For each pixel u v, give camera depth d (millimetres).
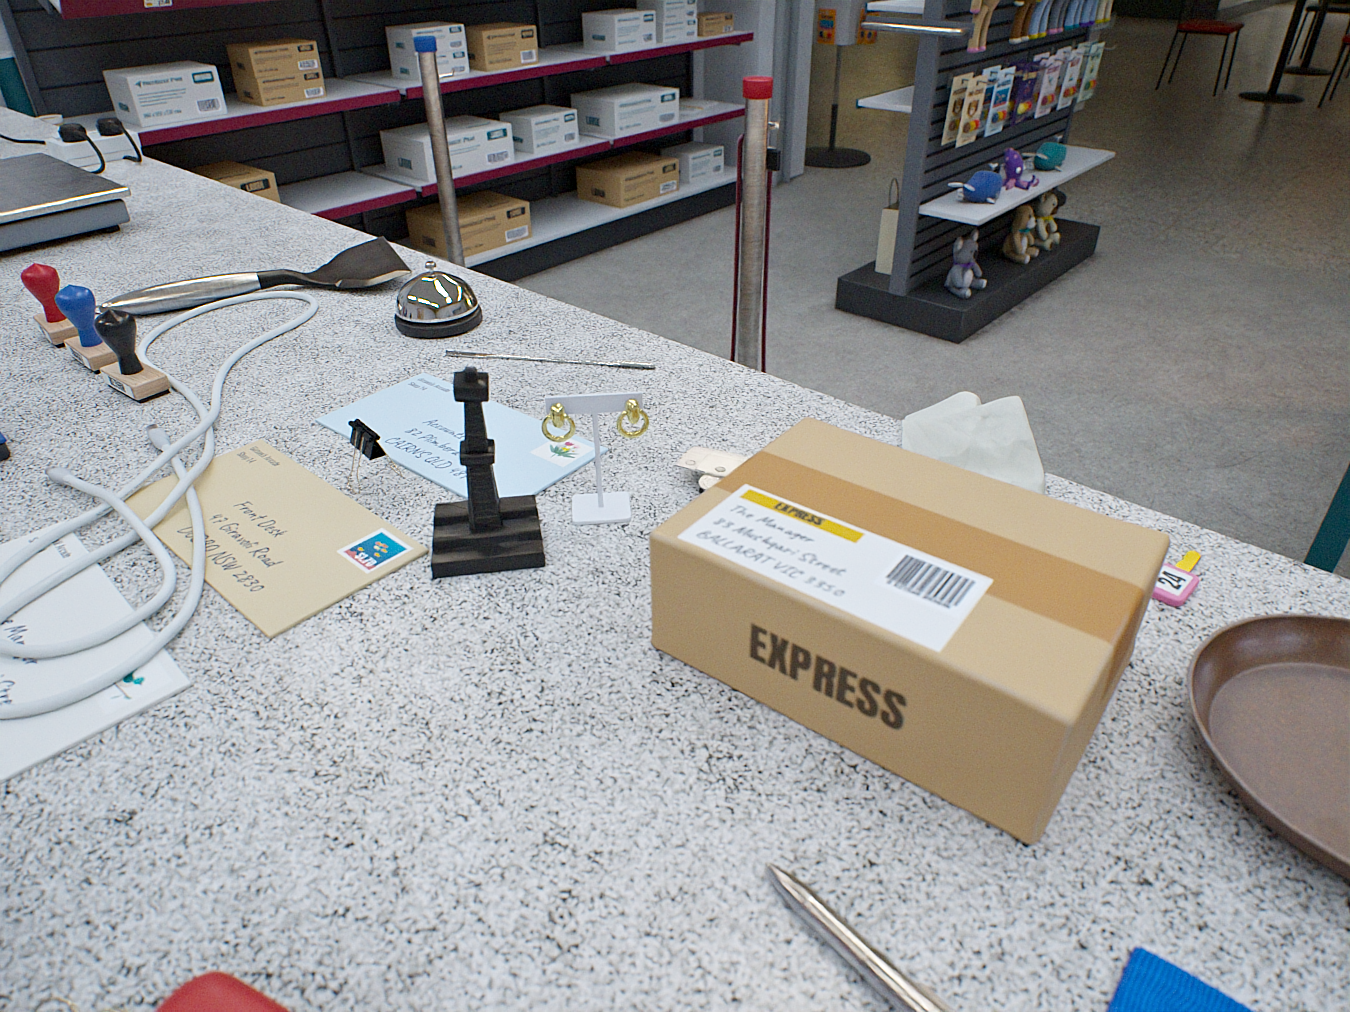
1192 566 556
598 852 398
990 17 2683
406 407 745
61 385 793
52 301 859
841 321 3252
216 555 578
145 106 2508
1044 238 3494
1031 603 412
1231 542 583
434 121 2581
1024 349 3037
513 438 700
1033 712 363
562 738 453
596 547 586
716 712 466
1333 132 5804
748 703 471
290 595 543
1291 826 372
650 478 655
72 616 529
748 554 445
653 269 3728
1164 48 9084
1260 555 572
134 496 637
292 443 703
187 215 1228
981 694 377
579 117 3910
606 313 3336
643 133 3877
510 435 704
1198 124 6023
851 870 389
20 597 534
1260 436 2536
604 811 416
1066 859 392
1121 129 5904
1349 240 3974
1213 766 433
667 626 488
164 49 2785
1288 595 539
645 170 3998
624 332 876
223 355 842
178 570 570
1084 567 434
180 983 350
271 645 511
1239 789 395
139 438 712
